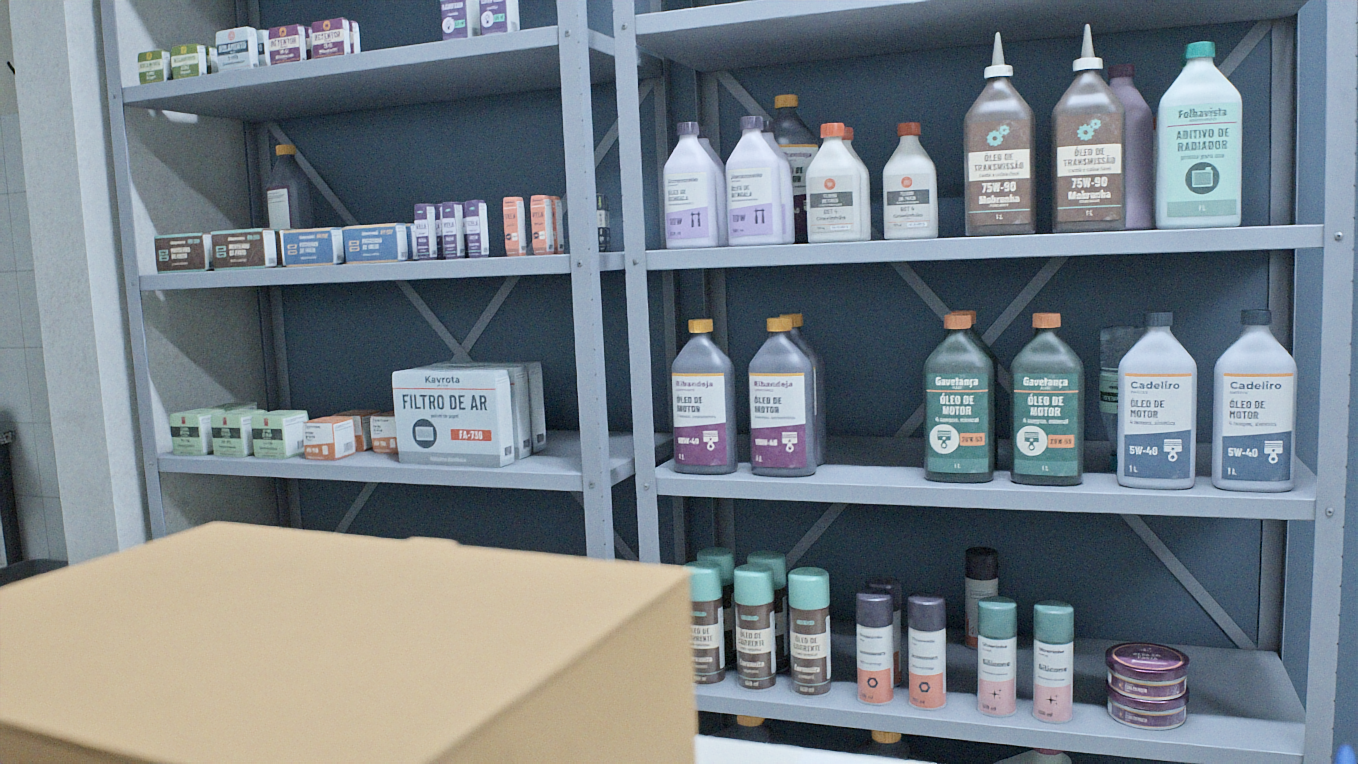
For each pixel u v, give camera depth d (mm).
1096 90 1424
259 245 1934
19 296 2697
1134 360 1447
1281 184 1668
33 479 2767
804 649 1666
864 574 2000
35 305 2680
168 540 565
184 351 2218
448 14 1739
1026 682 1691
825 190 1558
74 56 1956
